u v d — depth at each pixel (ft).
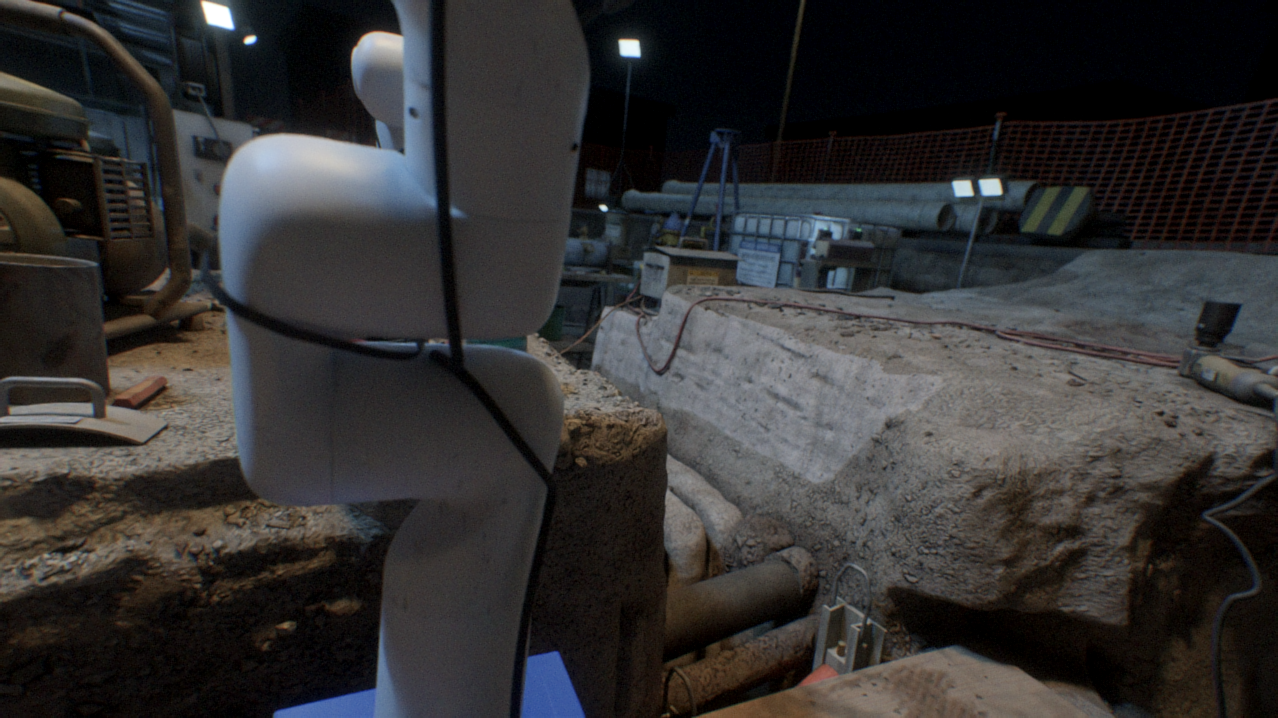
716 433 6.925
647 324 8.536
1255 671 4.868
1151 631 4.566
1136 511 4.246
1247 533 4.302
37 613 2.102
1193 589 4.510
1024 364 5.156
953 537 4.212
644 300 9.221
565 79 1.017
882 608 4.622
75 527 2.145
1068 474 4.253
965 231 22.257
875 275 18.983
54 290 2.545
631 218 35.188
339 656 2.524
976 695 4.094
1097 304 11.404
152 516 2.239
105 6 17.335
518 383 1.293
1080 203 18.154
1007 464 4.162
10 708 2.210
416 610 1.325
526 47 0.962
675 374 7.693
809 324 6.288
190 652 2.334
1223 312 5.114
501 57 0.957
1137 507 4.239
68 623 2.139
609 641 2.961
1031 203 19.080
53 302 2.551
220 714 2.483
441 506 1.354
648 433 2.903
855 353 5.520
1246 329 9.838
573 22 1.015
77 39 17.253
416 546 1.332
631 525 2.910
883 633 4.476
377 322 1.084
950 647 4.525
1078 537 4.290
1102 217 18.578
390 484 1.223
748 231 18.924
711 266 8.951
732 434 6.693
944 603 4.913
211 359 3.440
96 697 2.289
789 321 6.448
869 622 4.537
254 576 2.324
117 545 2.176
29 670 2.141
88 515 2.164
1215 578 4.502
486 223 1.058
